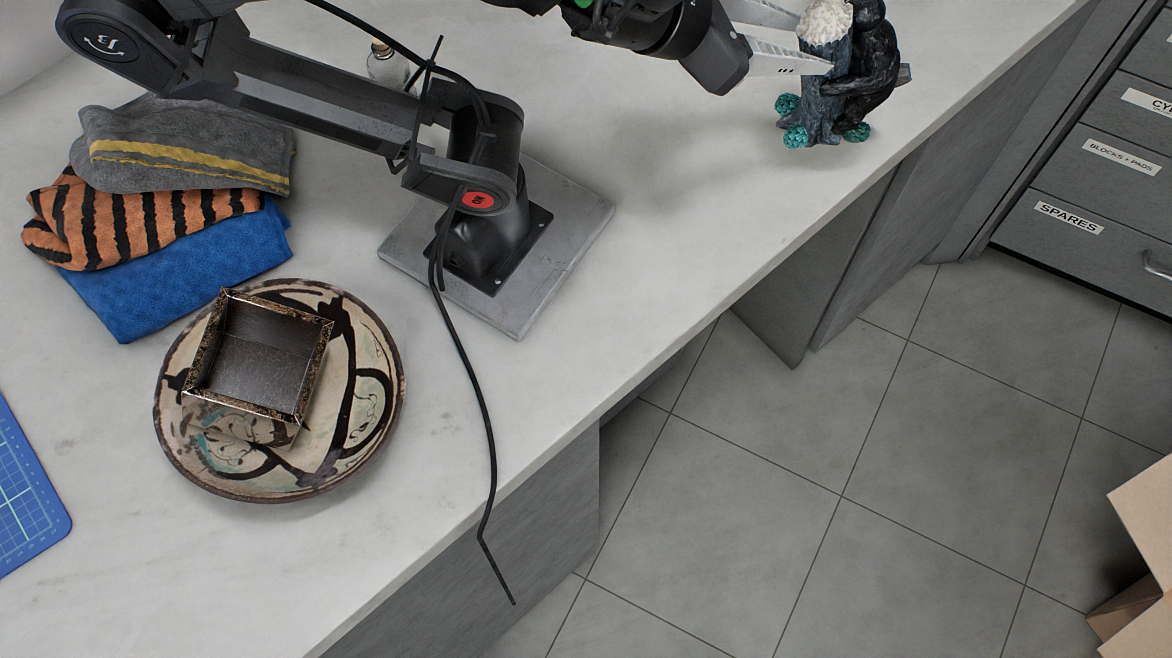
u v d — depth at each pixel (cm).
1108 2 128.2
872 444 181.2
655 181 98.6
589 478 119.4
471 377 90.0
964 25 106.1
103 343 91.9
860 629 168.5
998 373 186.5
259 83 73.6
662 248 95.7
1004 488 178.0
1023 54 108.3
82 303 93.4
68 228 88.5
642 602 170.3
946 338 189.3
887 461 179.9
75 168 93.7
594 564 172.8
